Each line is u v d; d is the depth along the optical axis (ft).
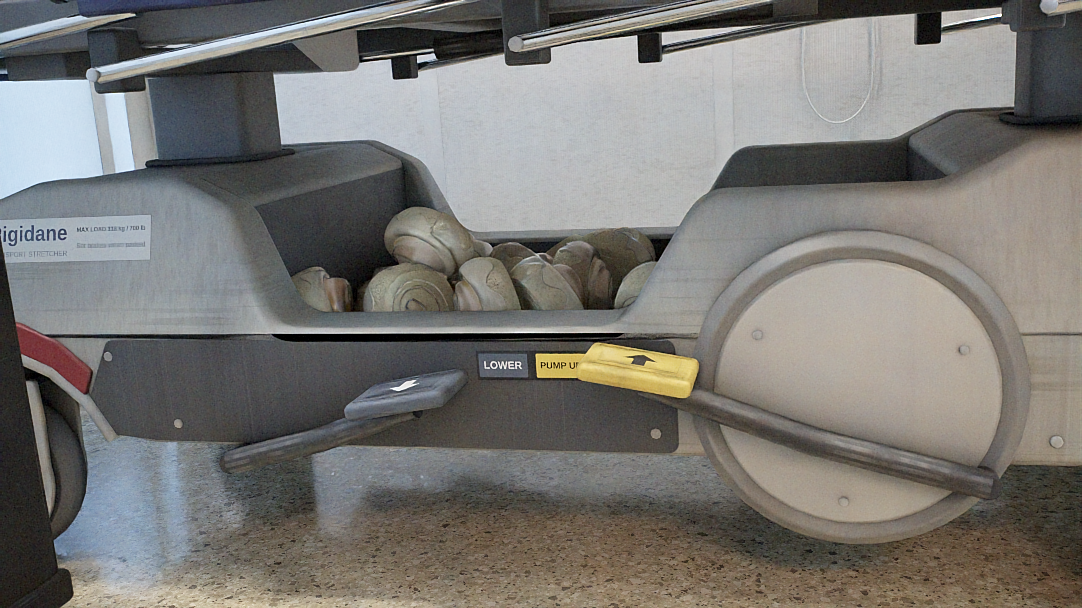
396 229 3.816
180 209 3.442
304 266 3.980
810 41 6.320
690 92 6.553
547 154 6.862
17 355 1.644
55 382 3.565
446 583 3.490
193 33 3.062
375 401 2.995
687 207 6.715
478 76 6.855
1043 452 2.853
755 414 2.899
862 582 3.318
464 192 7.053
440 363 3.218
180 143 4.232
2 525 1.610
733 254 2.993
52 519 3.835
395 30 5.145
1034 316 2.791
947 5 4.533
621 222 6.842
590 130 6.760
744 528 3.758
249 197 3.616
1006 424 2.832
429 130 7.012
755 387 2.970
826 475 2.976
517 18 2.726
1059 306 2.777
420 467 4.564
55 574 1.722
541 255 4.080
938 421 2.867
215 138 4.190
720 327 2.957
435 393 2.938
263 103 4.299
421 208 3.843
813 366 2.913
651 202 6.765
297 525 4.036
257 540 3.923
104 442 5.179
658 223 6.784
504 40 2.749
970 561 3.409
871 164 4.471
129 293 3.477
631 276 3.402
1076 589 3.191
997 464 2.855
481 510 4.065
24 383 1.660
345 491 4.346
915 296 2.812
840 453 2.861
